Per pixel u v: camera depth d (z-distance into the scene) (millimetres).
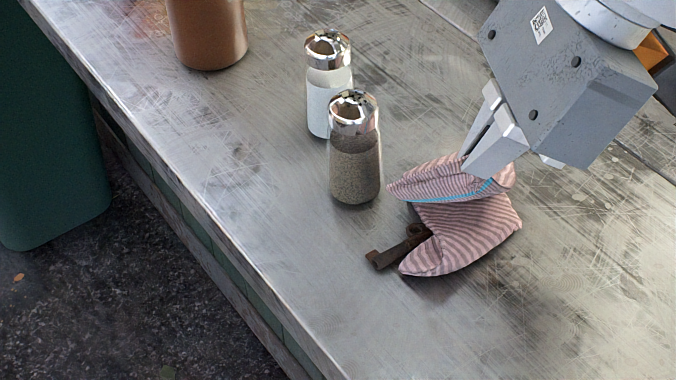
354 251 599
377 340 549
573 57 469
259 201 633
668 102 520
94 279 1764
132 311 1707
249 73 734
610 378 526
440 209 612
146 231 1848
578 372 529
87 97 1692
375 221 617
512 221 597
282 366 1597
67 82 1620
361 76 727
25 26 1495
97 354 1642
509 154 537
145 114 702
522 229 608
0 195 1684
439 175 566
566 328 551
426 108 697
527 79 500
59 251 1817
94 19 793
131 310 1709
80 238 1840
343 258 595
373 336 551
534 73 496
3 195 1688
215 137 681
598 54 453
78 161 1752
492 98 535
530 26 512
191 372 1609
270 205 630
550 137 474
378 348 545
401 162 656
